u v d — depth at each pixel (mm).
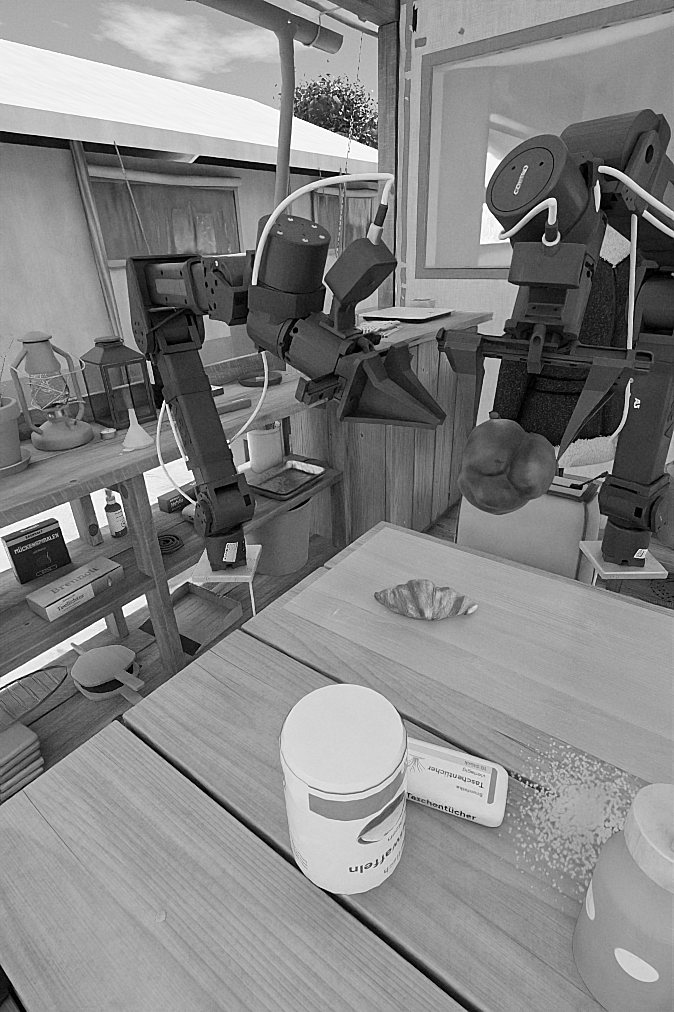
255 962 371
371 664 628
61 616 1154
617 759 501
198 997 355
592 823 449
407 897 404
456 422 2262
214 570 799
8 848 448
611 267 1323
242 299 498
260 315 466
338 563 825
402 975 361
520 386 1507
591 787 479
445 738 538
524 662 619
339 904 418
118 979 365
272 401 1521
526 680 594
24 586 1264
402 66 2131
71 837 455
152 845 446
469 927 385
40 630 1113
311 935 384
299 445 2126
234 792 487
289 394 1585
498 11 1866
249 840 447
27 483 1039
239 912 399
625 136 394
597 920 327
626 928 303
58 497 1007
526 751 515
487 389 2445
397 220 2393
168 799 483
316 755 349
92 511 1397
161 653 1426
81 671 1399
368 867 370
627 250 1347
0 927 396
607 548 783
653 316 608
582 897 400
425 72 2085
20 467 1089
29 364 1146
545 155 372
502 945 375
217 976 364
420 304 2272
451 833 446
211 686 606
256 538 1770
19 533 1244
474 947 374
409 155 2246
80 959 376
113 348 1286
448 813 462
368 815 343
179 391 714
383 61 2177
